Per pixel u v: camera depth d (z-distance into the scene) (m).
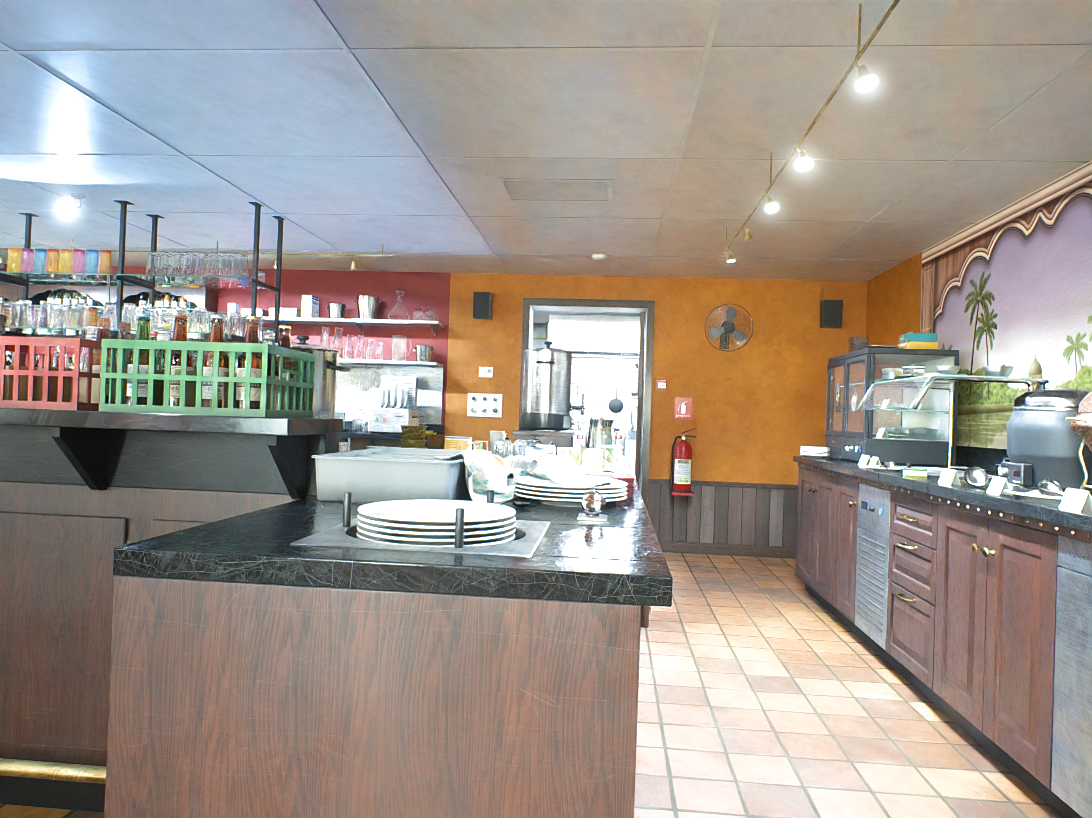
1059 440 2.591
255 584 1.042
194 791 1.044
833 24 2.270
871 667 3.480
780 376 6.267
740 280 6.306
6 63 2.737
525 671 1.008
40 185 4.294
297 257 6.094
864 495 3.743
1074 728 2.019
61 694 1.978
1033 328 3.728
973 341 4.346
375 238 5.319
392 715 1.022
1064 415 2.596
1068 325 3.441
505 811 1.008
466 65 2.623
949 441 4.147
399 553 1.088
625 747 0.995
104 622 1.971
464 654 1.015
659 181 3.822
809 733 2.707
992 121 2.936
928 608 2.957
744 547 6.266
